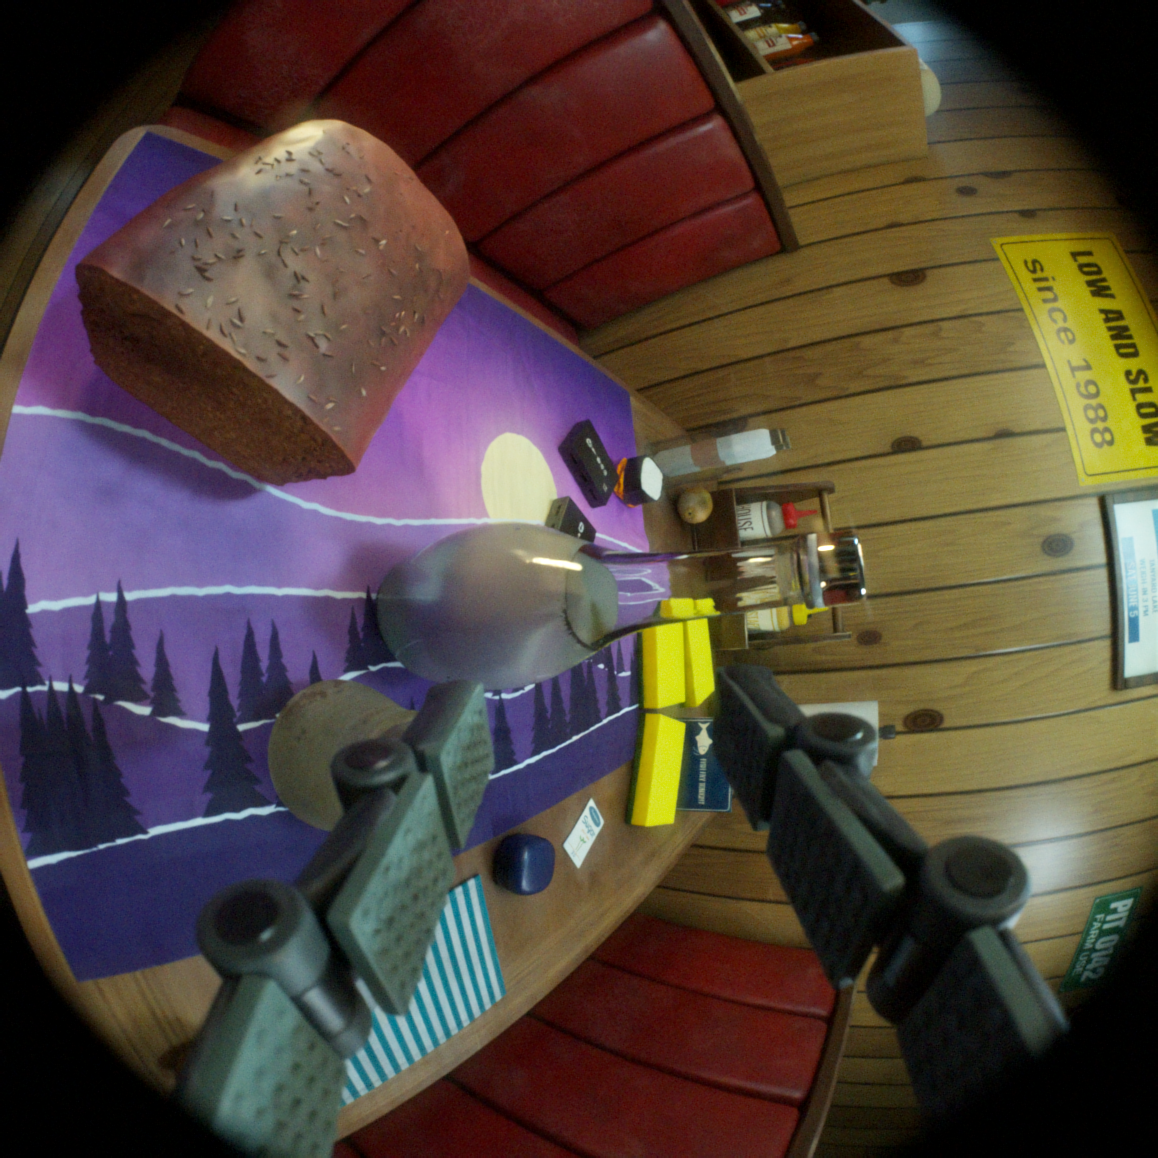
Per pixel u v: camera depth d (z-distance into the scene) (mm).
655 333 1125
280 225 126
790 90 607
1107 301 483
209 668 200
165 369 134
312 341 143
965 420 727
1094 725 534
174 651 184
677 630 643
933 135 664
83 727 135
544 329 510
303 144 135
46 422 126
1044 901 520
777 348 953
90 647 145
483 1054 544
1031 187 539
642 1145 343
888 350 813
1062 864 517
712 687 751
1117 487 526
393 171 179
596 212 780
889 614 815
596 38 402
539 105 517
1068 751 563
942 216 701
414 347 198
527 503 448
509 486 428
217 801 187
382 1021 221
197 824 174
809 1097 385
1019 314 630
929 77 486
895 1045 619
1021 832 595
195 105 353
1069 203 484
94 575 151
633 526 630
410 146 551
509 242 834
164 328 107
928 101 543
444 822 83
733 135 598
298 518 256
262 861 199
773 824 74
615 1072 510
